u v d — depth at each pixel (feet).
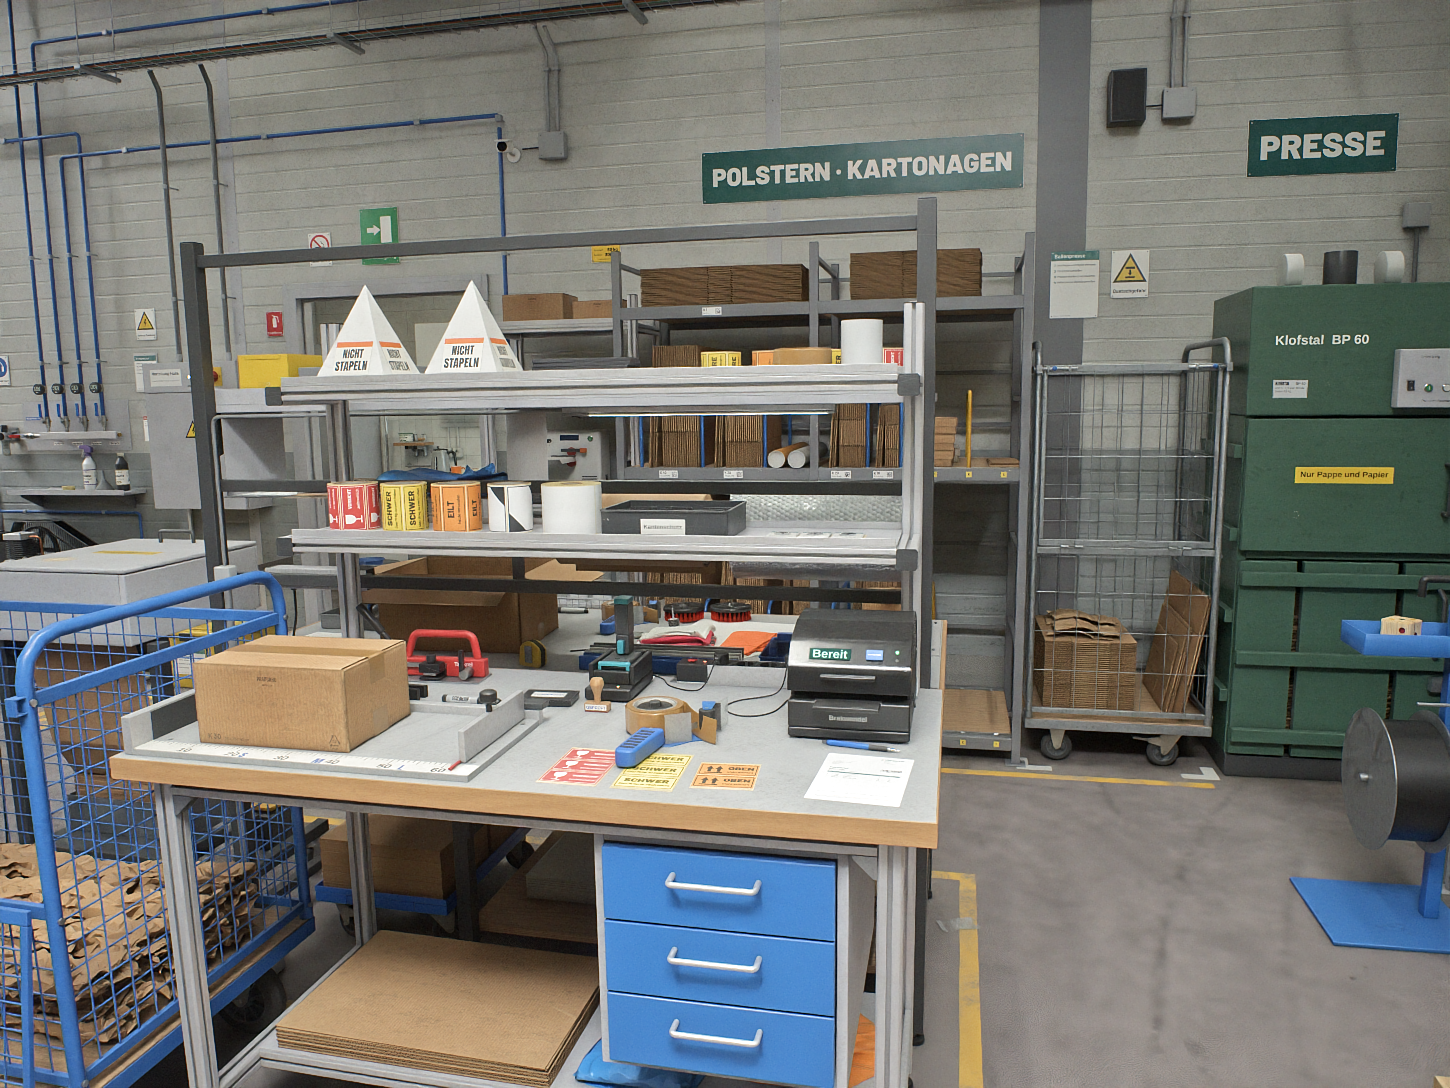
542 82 16.552
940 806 12.462
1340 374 12.262
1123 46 14.607
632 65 16.194
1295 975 8.667
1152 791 12.787
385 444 28.228
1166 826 11.747
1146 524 15.516
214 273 18.387
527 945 9.415
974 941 9.358
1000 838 11.531
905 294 13.360
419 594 8.665
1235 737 12.984
